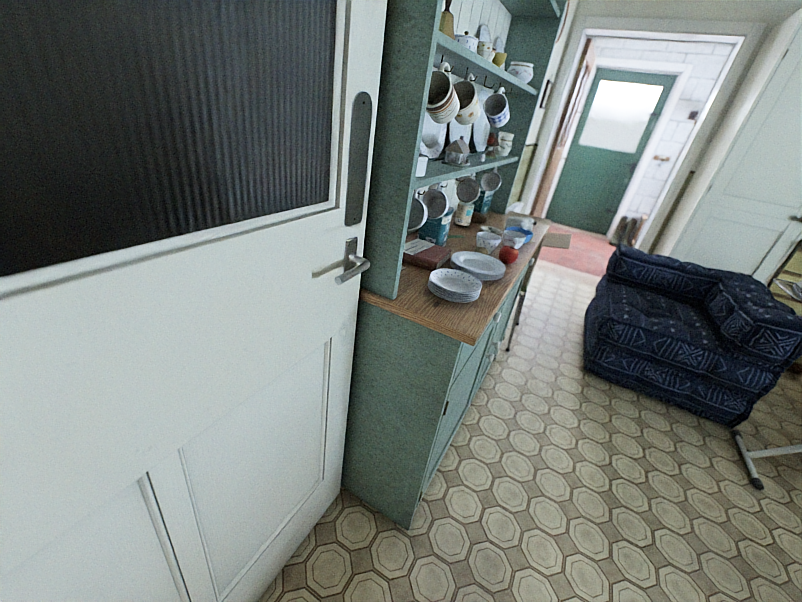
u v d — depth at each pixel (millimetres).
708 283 2207
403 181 757
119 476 477
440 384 917
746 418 1853
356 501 1311
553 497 1432
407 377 967
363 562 1142
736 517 1463
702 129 2656
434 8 608
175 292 455
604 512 1405
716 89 2608
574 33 2813
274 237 575
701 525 1411
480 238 1255
